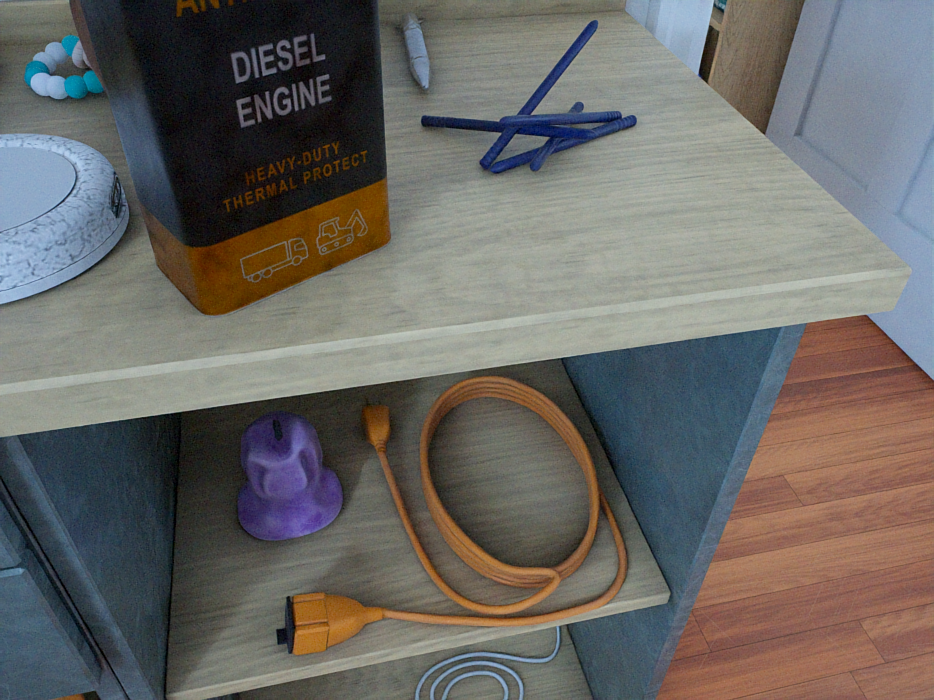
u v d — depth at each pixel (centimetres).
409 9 65.0
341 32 32.3
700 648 115.2
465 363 37.2
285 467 67.3
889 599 122.0
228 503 75.8
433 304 37.0
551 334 37.3
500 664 101.1
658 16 69.4
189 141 30.4
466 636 66.3
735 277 39.2
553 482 78.6
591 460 77.0
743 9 183.0
